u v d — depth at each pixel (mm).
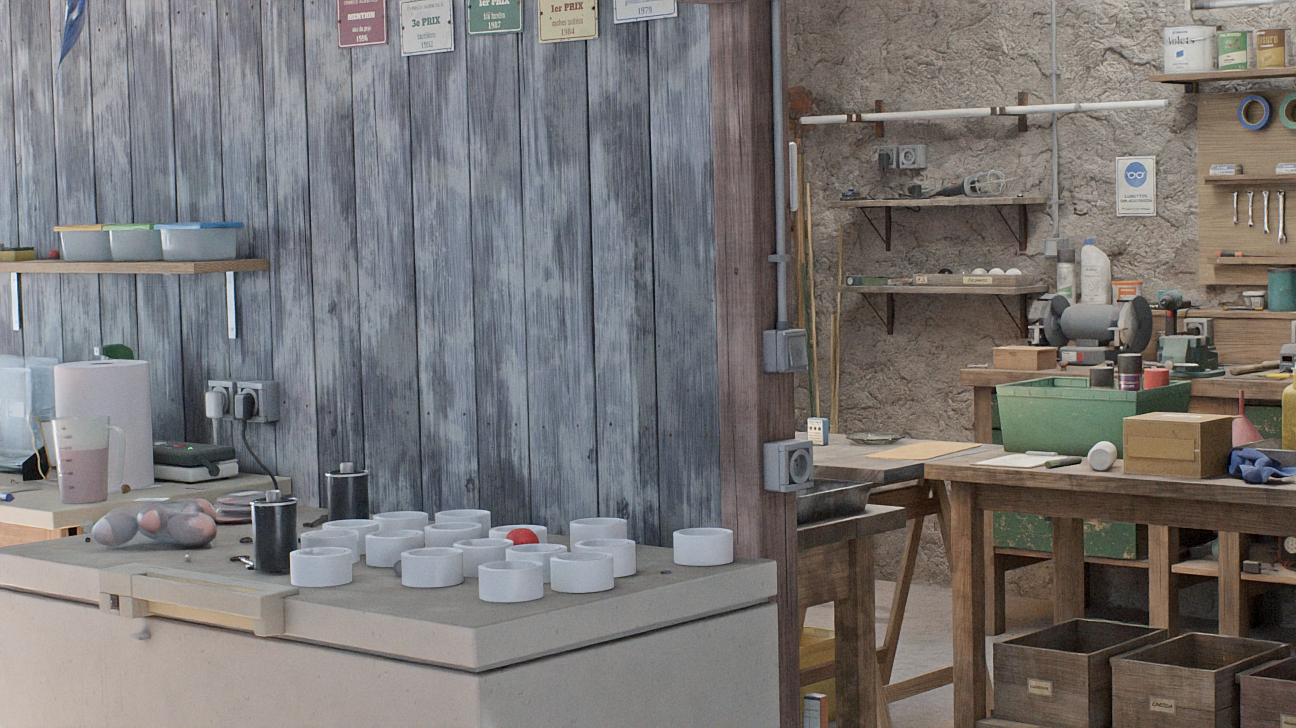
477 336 4371
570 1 4141
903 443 6211
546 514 4278
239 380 4838
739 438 3943
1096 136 7776
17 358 5445
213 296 4916
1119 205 7724
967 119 8128
